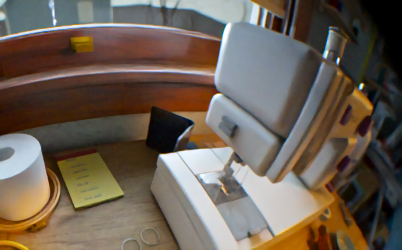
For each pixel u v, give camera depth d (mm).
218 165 249
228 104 143
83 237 304
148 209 319
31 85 293
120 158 404
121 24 291
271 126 102
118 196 337
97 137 465
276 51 66
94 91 354
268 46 71
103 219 319
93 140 471
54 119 395
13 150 304
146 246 280
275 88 83
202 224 200
